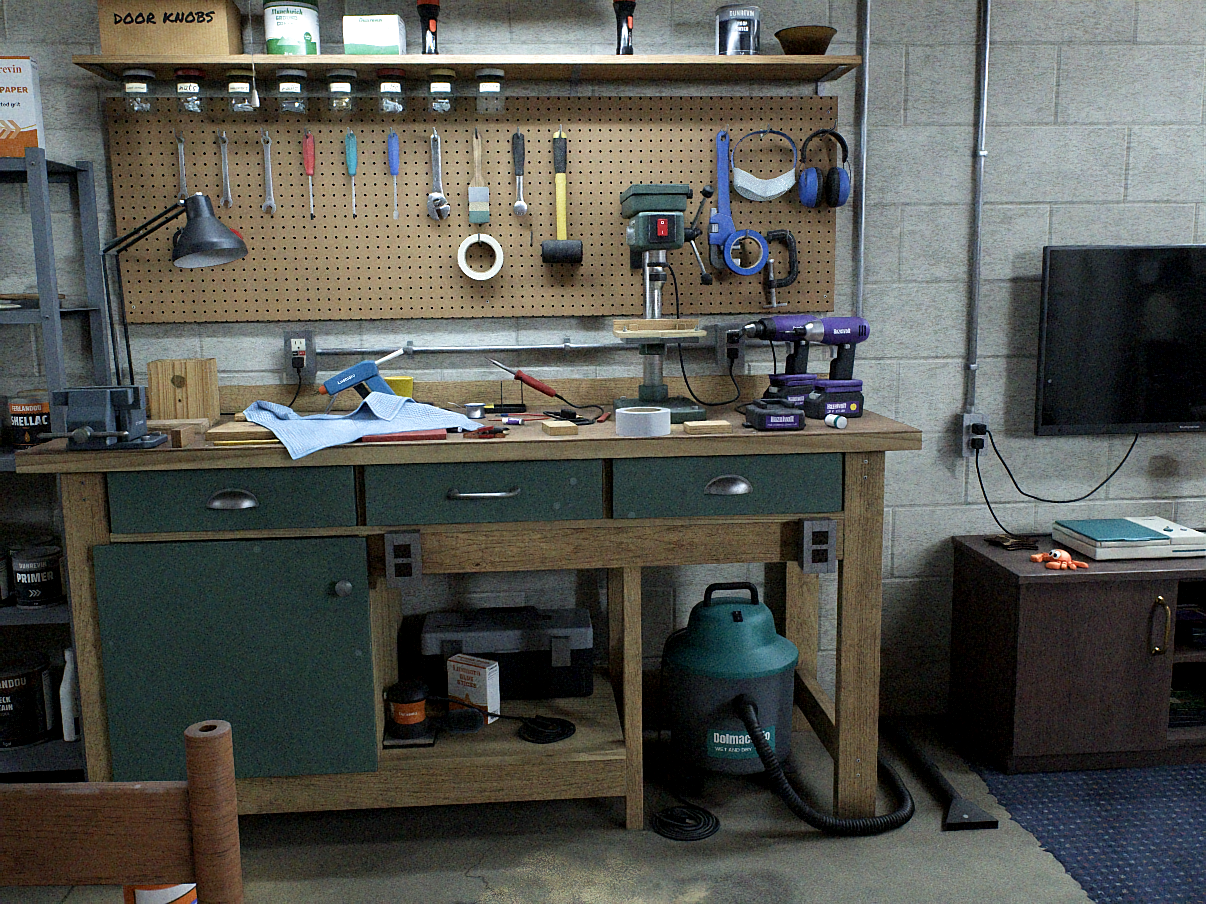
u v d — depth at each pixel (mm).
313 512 2181
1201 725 2701
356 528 2212
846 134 2718
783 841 2326
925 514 2889
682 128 2659
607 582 2760
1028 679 2552
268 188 2587
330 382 2503
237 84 2438
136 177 2581
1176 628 2738
